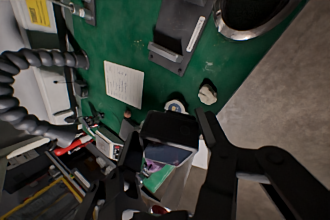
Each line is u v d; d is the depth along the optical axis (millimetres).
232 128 1009
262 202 1138
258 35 185
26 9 344
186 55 279
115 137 592
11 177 1688
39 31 389
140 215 56
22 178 1839
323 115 709
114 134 614
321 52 624
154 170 355
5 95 307
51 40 425
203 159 1281
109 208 59
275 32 201
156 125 86
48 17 388
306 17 605
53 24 409
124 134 523
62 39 505
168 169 498
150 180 611
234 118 969
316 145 778
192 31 254
